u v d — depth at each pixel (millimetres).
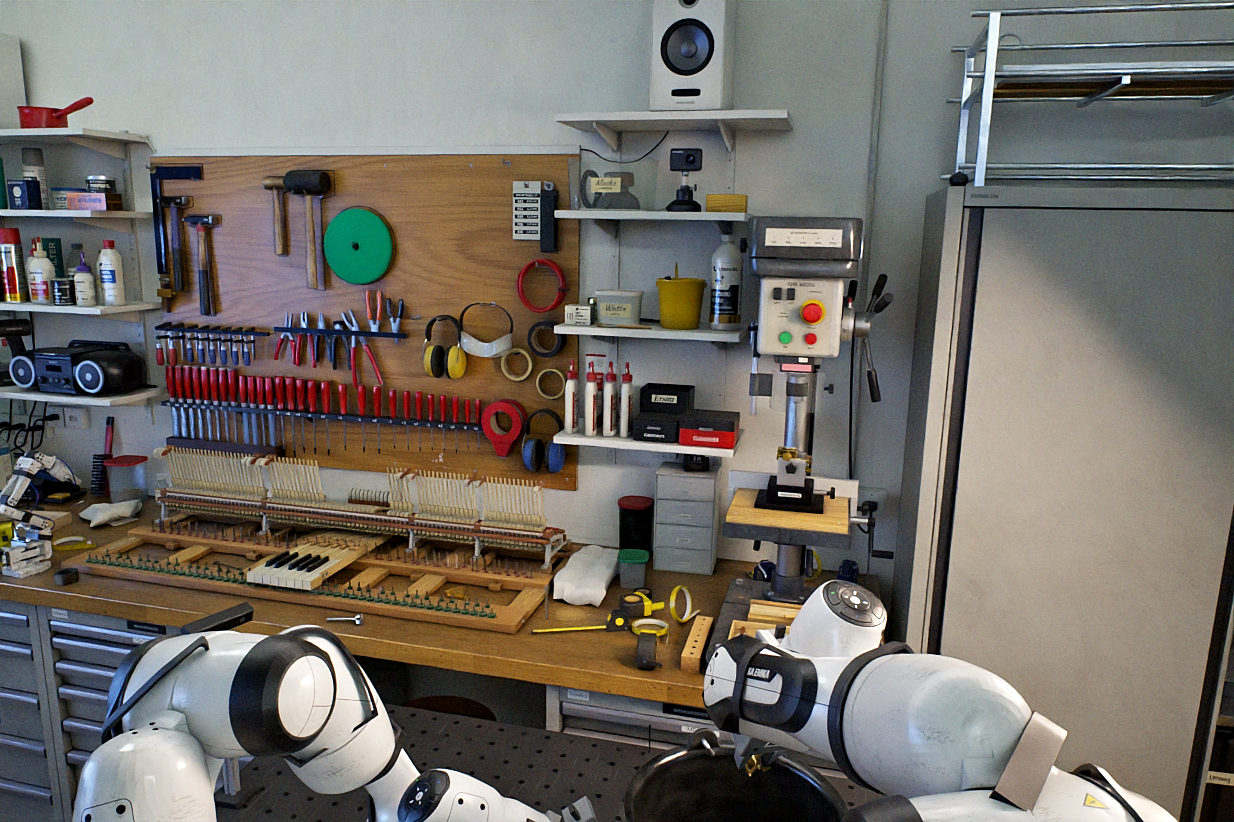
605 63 2409
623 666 1941
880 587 2495
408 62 2552
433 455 2756
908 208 2284
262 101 2694
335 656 881
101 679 2326
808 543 1852
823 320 1790
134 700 755
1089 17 2098
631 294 2296
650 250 2477
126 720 763
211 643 783
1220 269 1711
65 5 2806
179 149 2780
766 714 752
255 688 730
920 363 2119
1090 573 1882
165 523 2698
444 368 2596
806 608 944
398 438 2776
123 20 2763
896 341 2355
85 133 2574
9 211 2687
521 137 2509
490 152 2522
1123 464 1824
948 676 578
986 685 569
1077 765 1968
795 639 956
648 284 2497
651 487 2613
